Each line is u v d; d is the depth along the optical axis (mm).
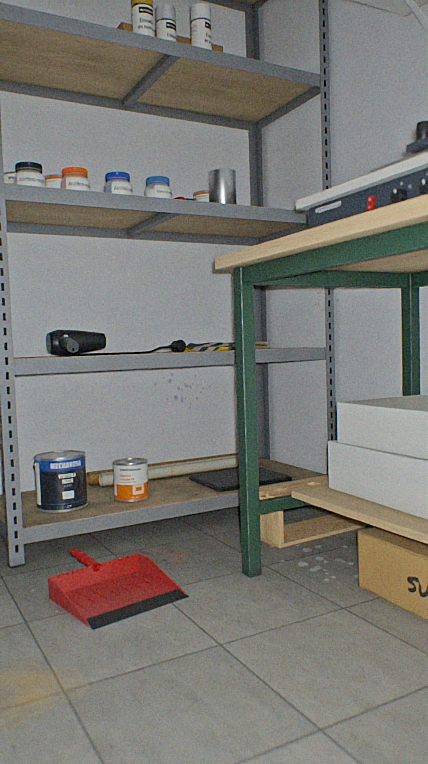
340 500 1421
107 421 2187
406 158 1064
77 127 2093
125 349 2208
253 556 1490
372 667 1063
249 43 2393
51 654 1145
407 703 954
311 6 2118
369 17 1881
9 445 1591
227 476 2108
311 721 917
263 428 2499
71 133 2084
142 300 2231
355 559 1590
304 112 2187
